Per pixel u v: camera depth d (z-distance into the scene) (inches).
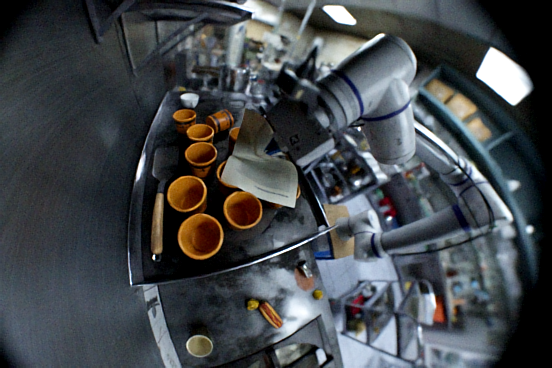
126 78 8.82
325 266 44.32
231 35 83.46
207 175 13.61
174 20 10.78
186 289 13.88
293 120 7.49
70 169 4.10
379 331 18.14
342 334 25.58
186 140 16.65
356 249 22.86
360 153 36.41
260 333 12.86
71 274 2.91
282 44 100.83
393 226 61.93
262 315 14.46
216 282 15.56
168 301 12.22
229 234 12.23
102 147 7.43
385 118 4.76
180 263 9.61
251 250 12.02
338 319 33.08
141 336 5.92
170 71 26.35
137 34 7.09
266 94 85.84
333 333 13.93
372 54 2.88
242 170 11.94
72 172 4.29
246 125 13.62
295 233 14.23
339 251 29.03
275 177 12.87
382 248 16.84
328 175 57.54
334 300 34.28
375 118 5.29
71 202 4.14
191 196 12.73
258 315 14.36
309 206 16.90
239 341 11.65
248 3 53.15
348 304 28.82
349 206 66.83
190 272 9.50
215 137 18.44
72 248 3.58
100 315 3.54
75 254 3.68
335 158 48.12
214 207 13.16
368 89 3.96
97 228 6.33
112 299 5.32
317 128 6.52
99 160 7.15
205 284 15.00
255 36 141.21
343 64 4.10
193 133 14.48
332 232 31.45
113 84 7.00
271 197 11.82
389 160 6.56
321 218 17.59
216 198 13.72
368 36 39.91
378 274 48.45
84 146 5.24
